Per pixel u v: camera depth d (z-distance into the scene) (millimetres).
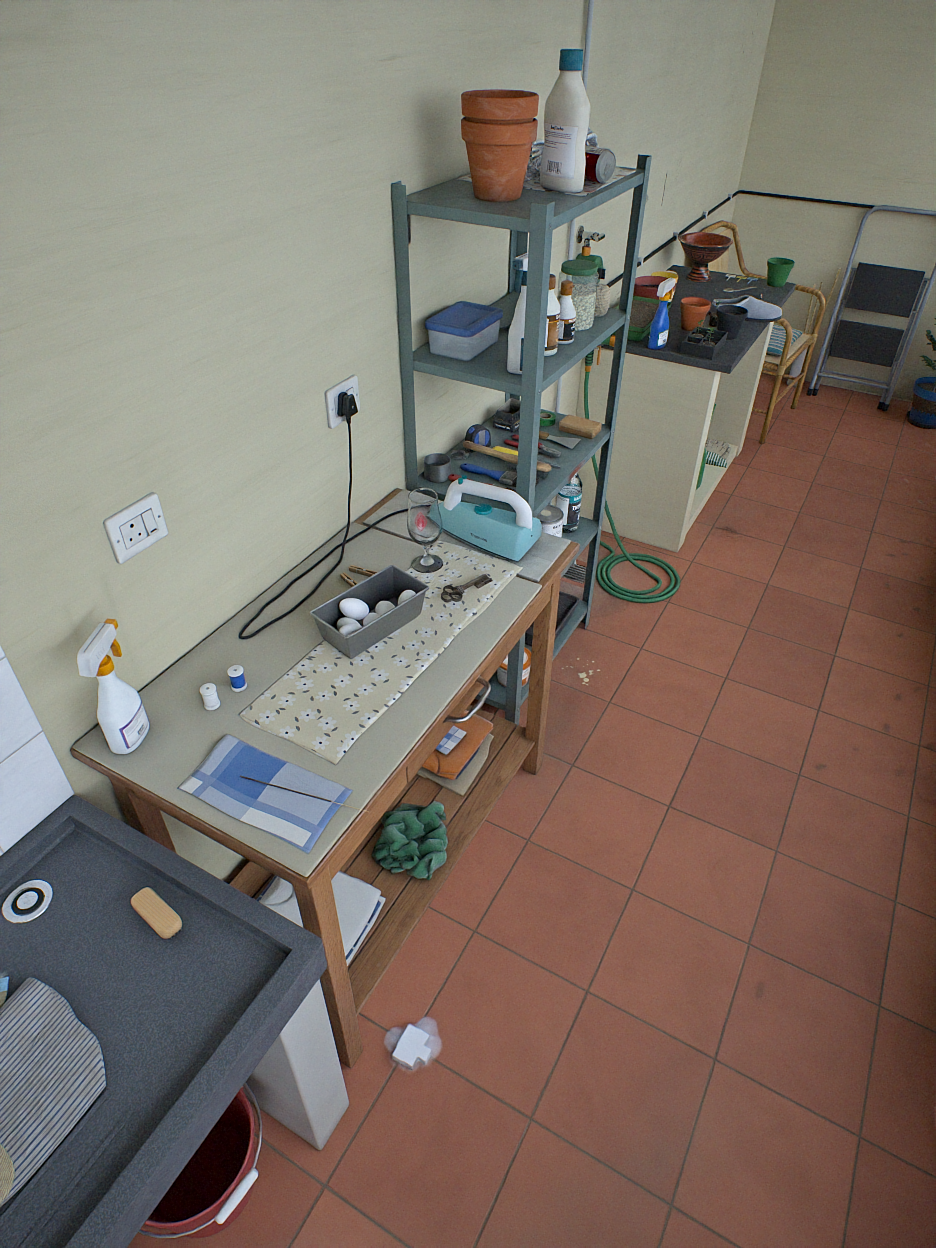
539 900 2004
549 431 2323
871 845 2141
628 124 2629
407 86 1583
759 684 2620
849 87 3739
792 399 4371
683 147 3200
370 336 1740
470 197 1670
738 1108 1642
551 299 1808
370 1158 1567
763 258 4323
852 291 4098
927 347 4176
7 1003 1114
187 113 1167
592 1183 1538
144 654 1442
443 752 2117
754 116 3985
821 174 3982
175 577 1449
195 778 1291
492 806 2054
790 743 2421
